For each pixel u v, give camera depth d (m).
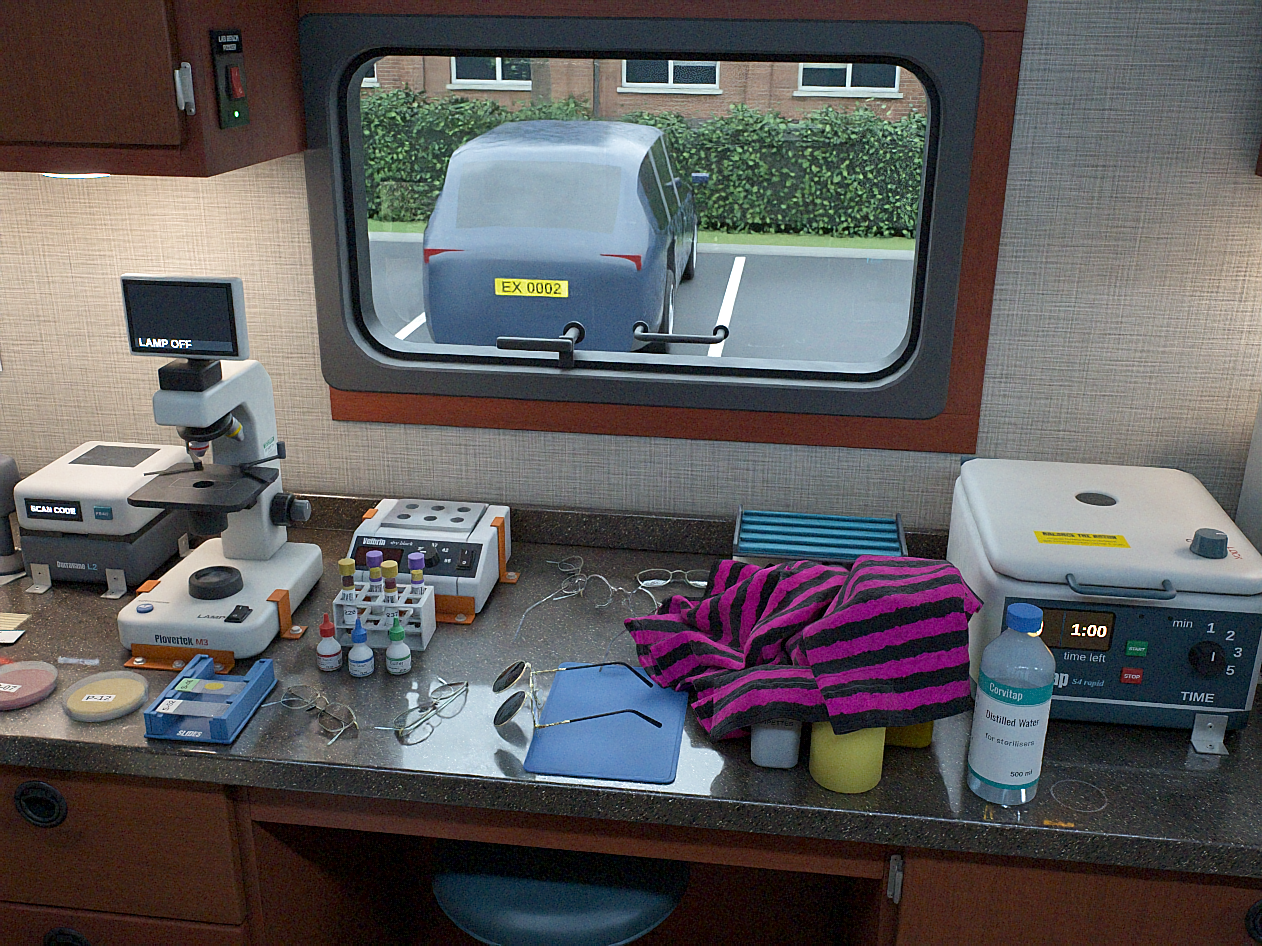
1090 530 1.411
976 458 1.656
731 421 1.763
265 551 1.662
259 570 1.637
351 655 1.475
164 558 1.752
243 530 1.655
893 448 1.746
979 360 1.686
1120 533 1.404
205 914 1.452
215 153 1.432
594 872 1.570
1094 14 1.523
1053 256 1.630
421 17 1.619
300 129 1.672
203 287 1.435
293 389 1.840
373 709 1.415
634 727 1.382
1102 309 1.646
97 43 1.358
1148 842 1.215
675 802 1.270
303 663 1.512
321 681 1.472
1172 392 1.673
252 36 1.511
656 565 1.789
